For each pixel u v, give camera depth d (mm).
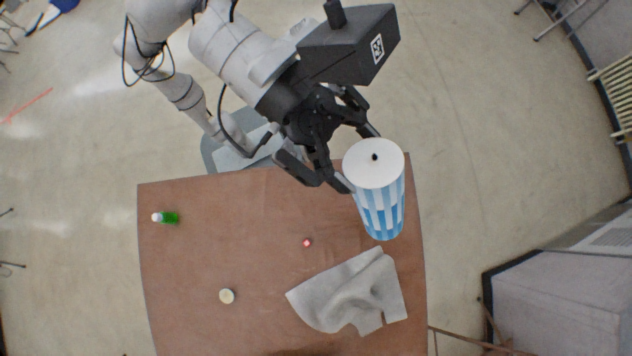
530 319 741
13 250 1186
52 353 1004
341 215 569
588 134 1387
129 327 1119
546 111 1421
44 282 1144
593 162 1330
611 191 1270
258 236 560
